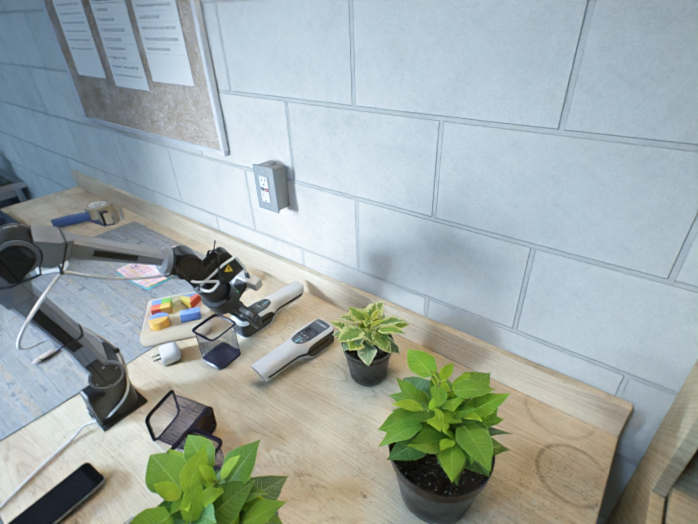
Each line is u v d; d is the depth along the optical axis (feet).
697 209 1.905
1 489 2.467
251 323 3.327
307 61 2.903
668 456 2.006
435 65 2.357
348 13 2.551
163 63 3.868
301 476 2.455
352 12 2.532
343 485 2.399
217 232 4.647
